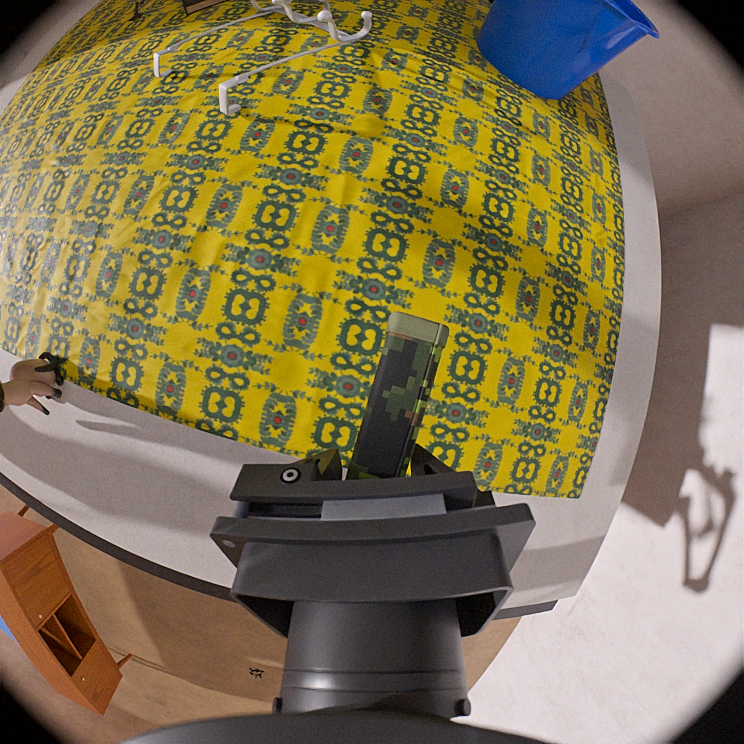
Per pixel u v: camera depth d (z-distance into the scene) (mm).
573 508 400
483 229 355
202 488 321
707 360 813
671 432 953
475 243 354
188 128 293
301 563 78
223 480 325
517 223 362
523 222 363
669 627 545
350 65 318
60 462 287
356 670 52
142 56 260
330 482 102
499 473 373
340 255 332
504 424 370
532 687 1011
